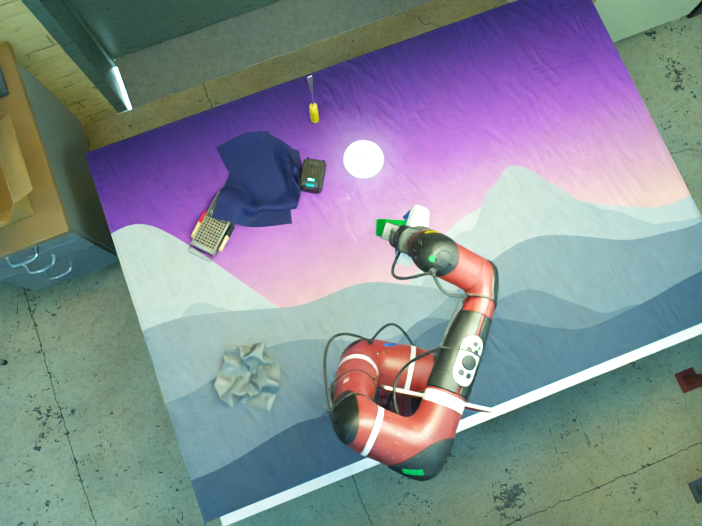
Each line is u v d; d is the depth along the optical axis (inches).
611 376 103.62
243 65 113.73
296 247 78.51
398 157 80.77
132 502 99.70
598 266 78.16
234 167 80.36
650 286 77.71
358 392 49.29
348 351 60.53
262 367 73.89
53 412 102.28
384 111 81.96
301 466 73.57
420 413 48.02
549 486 100.34
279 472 73.43
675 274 78.00
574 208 79.56
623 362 76.06
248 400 74.76
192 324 76.66
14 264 85.05
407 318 76.87
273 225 78.94
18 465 100.71
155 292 77.39
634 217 79.36
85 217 89.28
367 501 99.83
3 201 78.62
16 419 102.05
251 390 73.98
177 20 110.02
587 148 81.08
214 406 74.83
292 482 73.23
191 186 79.96
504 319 76.88
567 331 76.63
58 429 101.78
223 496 72.92
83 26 100.18
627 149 81.07
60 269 94.12
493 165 80.61
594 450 101.40
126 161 80.57
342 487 100.22
